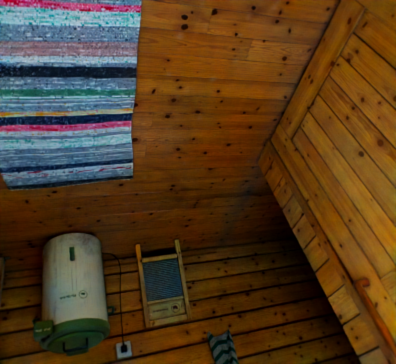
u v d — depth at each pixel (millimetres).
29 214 1800
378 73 1163
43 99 1306
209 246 2621
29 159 1511
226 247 2687
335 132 1370
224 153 1830
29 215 1806
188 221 2263
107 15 1132
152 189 1906
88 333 1664
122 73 1308
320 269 1481
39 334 1576
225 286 2456
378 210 1192
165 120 1548
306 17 1333
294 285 2591
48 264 1857
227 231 2509
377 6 1145
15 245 1975
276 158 1754
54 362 1901
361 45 1226
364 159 1239
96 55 1227
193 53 1327
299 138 1594
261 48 1389
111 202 1900
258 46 1378
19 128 1377
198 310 2290
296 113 1593
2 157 1465
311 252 1533
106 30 1168
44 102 1317
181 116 1554
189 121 1590
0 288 1903
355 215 1293
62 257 1850
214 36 1295
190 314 2211
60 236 1936
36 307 2075
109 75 1300
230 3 1213
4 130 1366
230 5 1219
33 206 1760
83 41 1177
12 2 1033
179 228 2302
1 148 1428
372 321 1219
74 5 1083
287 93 1615
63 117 1390
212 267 2537
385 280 1169
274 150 1772
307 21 1350
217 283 2458
